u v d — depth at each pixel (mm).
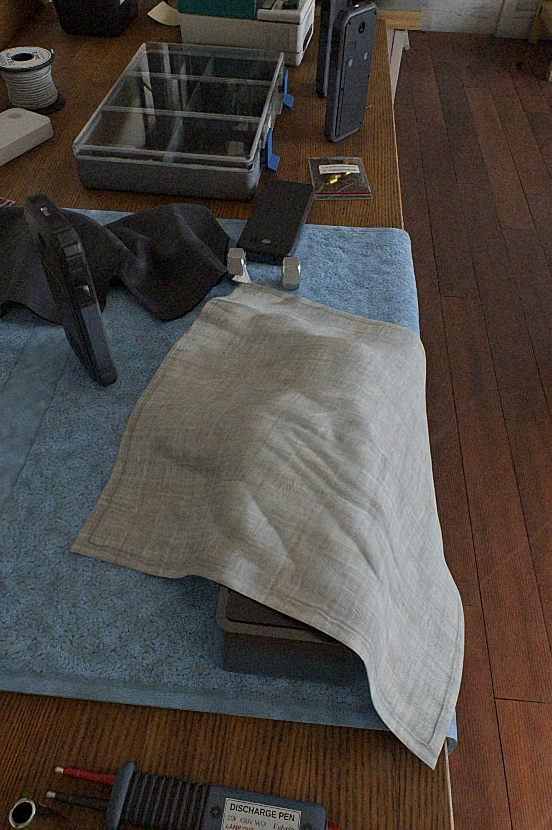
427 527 356
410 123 2675
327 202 604
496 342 1785
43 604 332
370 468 325
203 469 352
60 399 426
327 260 536
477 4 3264
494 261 2039
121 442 392
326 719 298
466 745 1101
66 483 382
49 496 375
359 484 316
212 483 340
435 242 2102
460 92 2892
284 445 329
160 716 301
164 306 488
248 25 780
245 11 769
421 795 282
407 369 429
